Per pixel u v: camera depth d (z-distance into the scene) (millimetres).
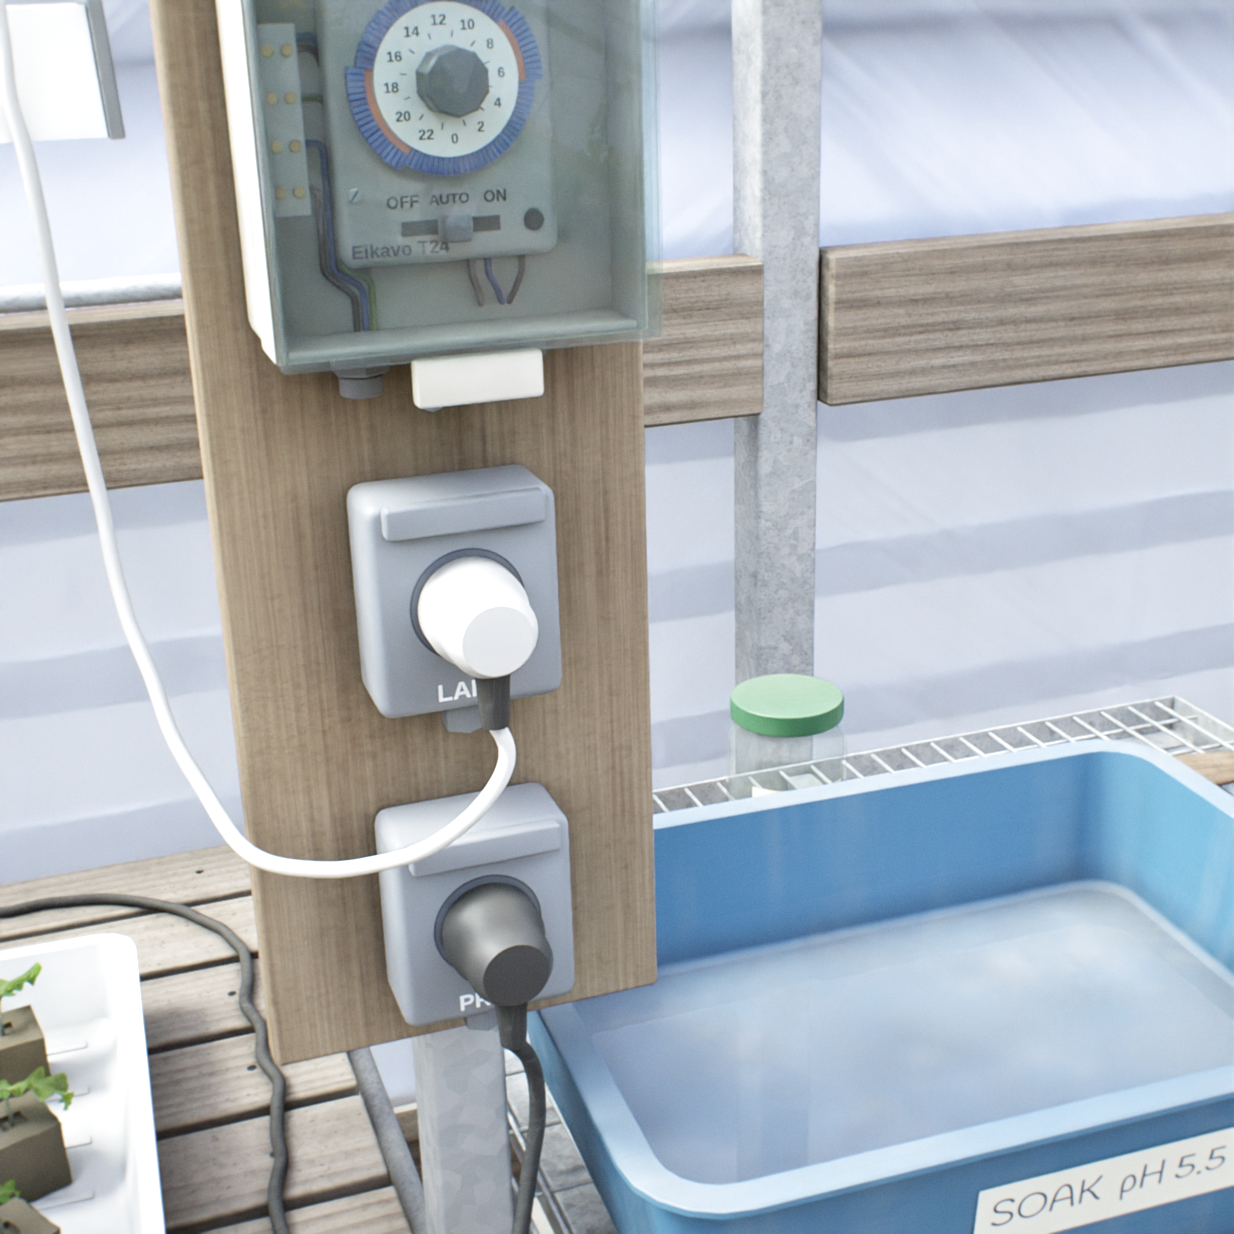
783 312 1270
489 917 659
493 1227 803
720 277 1228
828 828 987
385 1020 726
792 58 1210
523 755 708
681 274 1218
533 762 710
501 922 655
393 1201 834
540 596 647
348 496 641
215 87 585
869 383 1296
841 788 992
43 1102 852
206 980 1024
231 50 557
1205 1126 742
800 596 1353
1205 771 1207
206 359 614
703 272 1223
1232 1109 743
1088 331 1346
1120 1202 745
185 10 575
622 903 747
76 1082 929
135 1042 878
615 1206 789
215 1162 865
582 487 678
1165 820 1004
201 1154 872
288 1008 709
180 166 590
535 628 610
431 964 683
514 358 575
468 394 574
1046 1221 735
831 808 985
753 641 1363
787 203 1243
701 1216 660
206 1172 858
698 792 1252
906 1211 705
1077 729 1350
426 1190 816
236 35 540
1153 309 1359
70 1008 973
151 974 1037
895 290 1278
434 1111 772
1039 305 1323
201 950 1056
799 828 981
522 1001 655
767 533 1325
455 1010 694
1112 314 1348
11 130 629
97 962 973
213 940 1066
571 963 706
